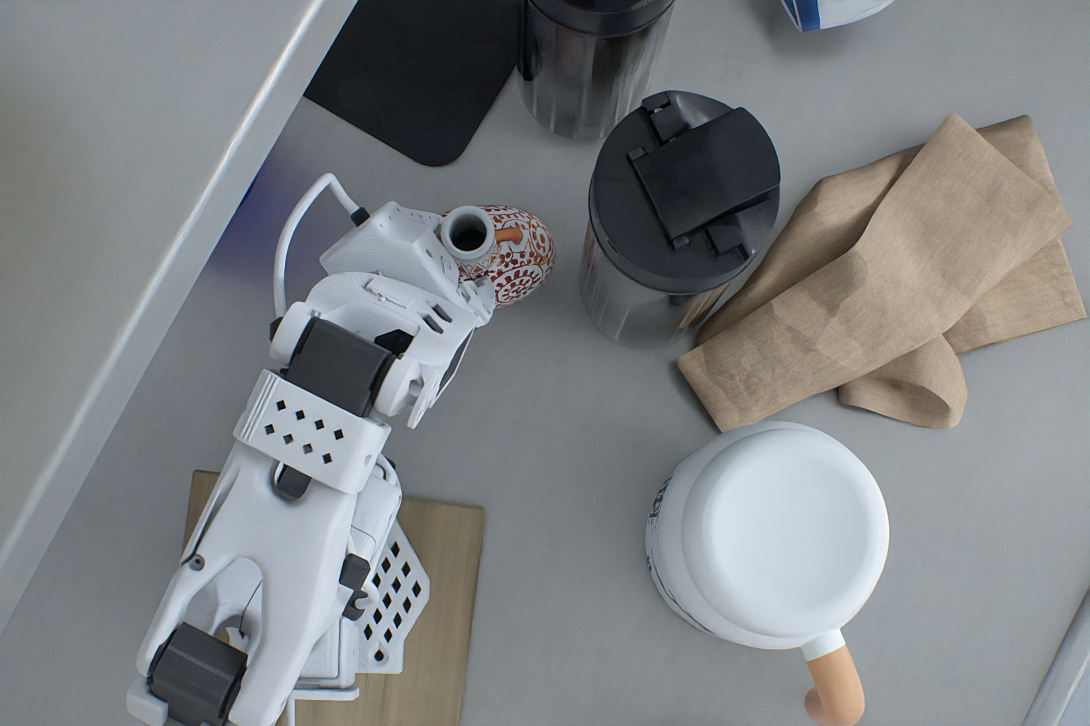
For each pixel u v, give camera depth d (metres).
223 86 0.360
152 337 0.371
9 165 0.356
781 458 0.735
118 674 0.873
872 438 0.899
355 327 0.685
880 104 0.921
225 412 0.891
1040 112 0.923
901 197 0.888
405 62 0.913
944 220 0.887
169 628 0.663
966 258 0.884
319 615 0.664
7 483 0.348
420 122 0.910
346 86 0.911
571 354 0.900
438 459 0.891
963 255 0.884
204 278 0.899
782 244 0.881
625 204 0.683
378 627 0.852
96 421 0.362
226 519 0.660
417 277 0.720
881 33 0.926
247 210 0.904
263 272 0.900
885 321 0.870
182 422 0.890
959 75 0.924
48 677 0.872
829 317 0.869
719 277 0.685
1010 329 0.900
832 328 0.870
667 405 0.898
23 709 0.869
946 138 0.896
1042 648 0.888
